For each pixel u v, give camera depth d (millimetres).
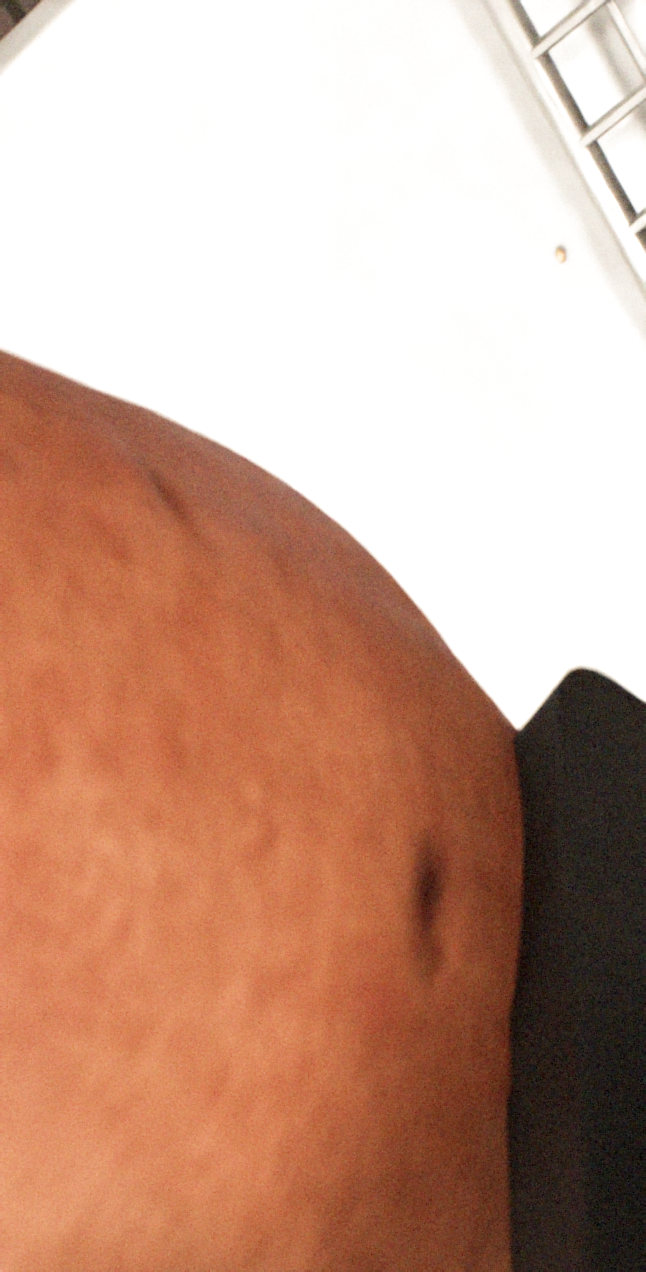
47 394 116
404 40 410
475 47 409
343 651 121
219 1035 110
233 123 417
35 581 105
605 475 428
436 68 410
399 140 415
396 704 123
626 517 430
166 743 108
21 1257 107
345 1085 115
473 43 409
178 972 108
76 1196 107
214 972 109
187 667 110
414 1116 119
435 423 429
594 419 425
